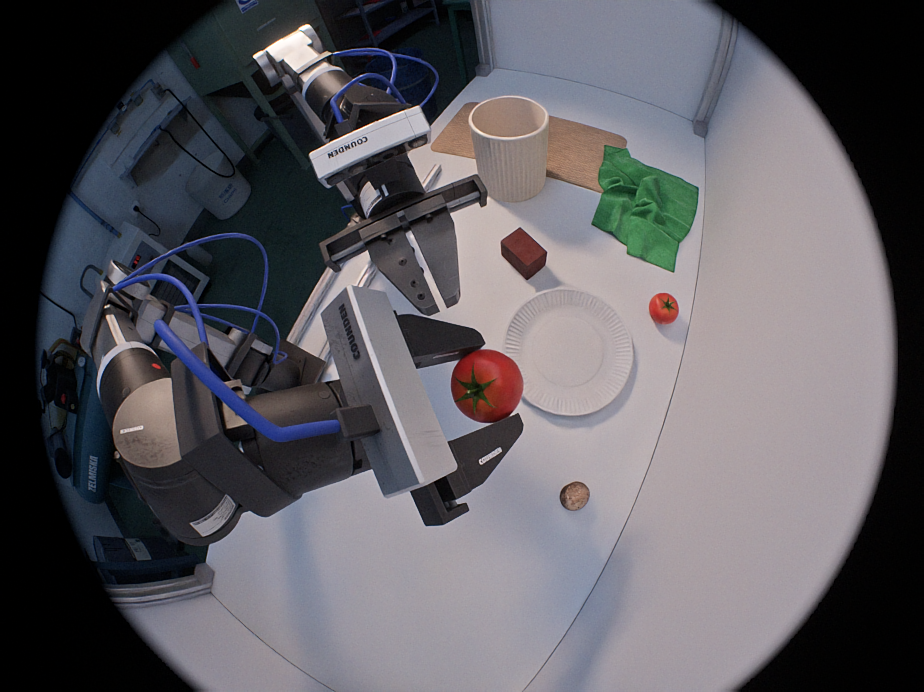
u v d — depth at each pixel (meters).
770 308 0.284
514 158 0.549
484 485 0.530
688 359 0.506
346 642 0.468
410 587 0.494
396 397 0.128
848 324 0.139
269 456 0.133
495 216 0.670
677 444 0.429
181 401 0.110
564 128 0.725
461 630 0.460
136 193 1.222
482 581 0.484
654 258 0.597
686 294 0.570
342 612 0.489
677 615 0.220
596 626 0.360
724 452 0.297
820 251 0.188
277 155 1.970
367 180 0.254
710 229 0.553
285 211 1.754
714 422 0.346
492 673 0.425
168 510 0.099
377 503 0.543
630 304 0.580
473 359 0.250
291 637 0.476
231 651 0.375
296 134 1.798
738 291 0.380
